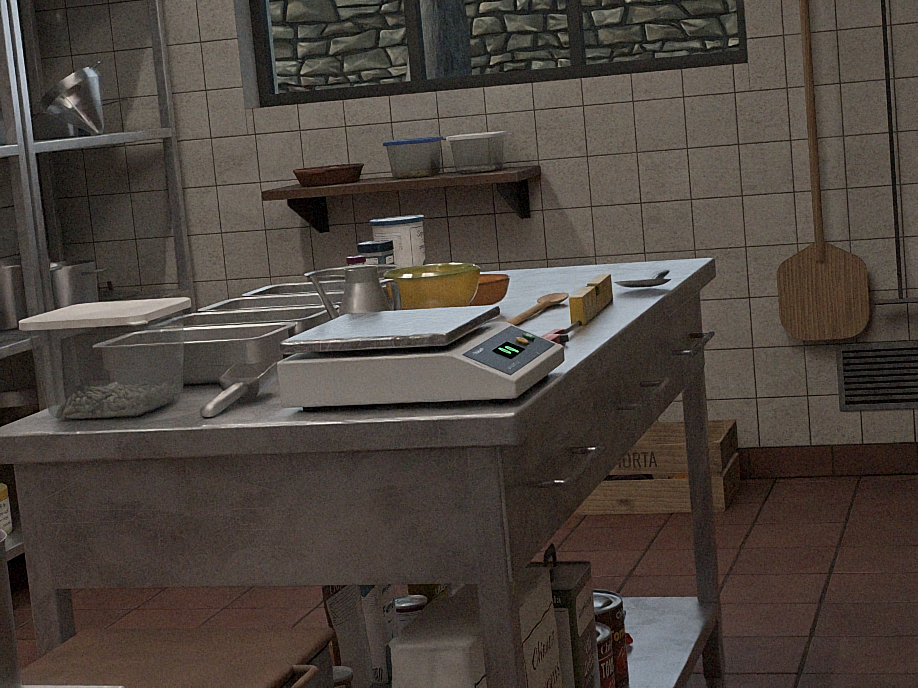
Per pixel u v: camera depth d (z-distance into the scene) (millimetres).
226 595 4849
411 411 2208
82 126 5440
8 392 5562
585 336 2708
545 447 2383
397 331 2252
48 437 2304
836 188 5434
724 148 5505
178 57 5937
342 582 2258
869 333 5472
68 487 2342
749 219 5517
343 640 3176
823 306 5419
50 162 6023
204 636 2204
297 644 2137
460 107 5707
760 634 4106
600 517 5326
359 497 2234
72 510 2345
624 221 5621
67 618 2395
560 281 3471
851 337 5489
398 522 2225
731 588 4485
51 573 2368
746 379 5594
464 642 2304
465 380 2195
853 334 5412
